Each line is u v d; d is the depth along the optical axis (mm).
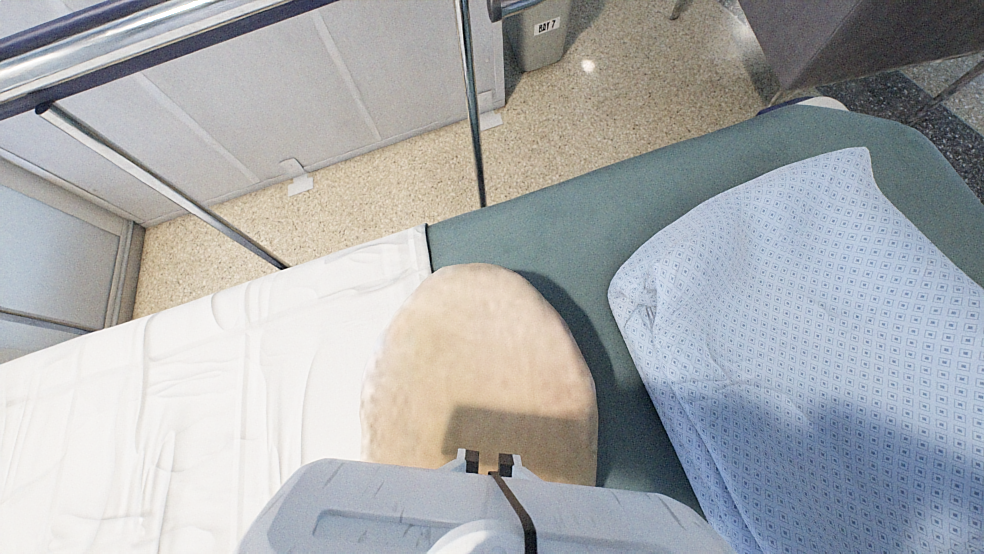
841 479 275
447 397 271
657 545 127
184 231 1425
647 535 132
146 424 397
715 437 270
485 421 265
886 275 308
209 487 365
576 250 399
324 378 387
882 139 394
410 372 278
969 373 269
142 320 445
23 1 776
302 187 1415
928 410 276
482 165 474
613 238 398
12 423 419
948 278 292
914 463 269
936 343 284
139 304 1339
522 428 262
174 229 1436
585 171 1271
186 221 1441
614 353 357
